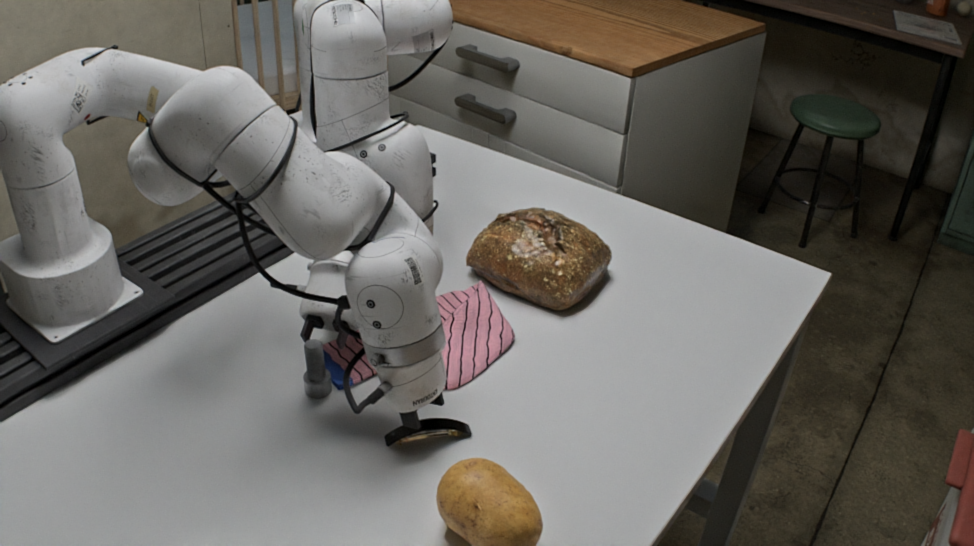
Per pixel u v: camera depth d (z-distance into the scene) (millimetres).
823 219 2701
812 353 2068
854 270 2427
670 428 829
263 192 670
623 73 1580
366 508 726
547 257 976
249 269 1025
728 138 2039
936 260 2502
